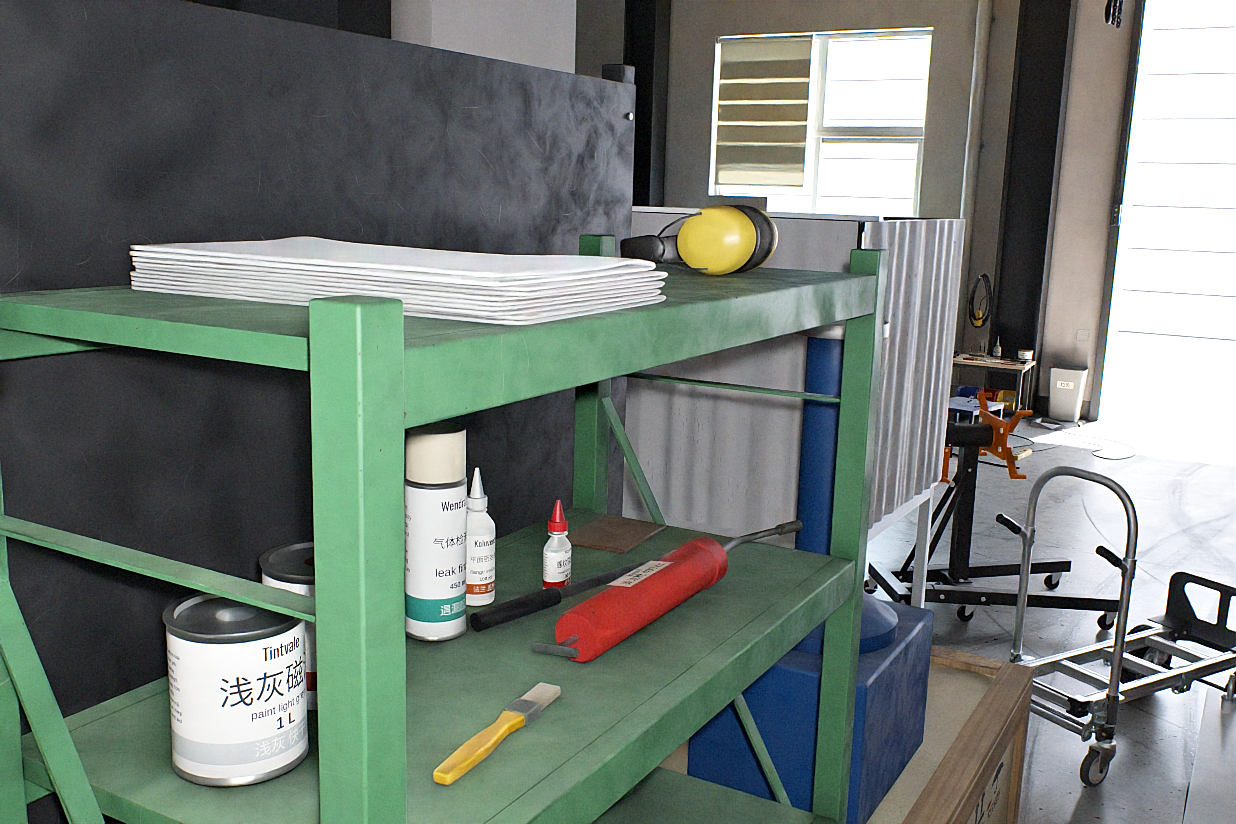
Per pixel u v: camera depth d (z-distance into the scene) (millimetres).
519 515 1722
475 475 1325
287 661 936
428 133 1436
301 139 1256
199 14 1122
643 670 1175
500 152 1570
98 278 1062
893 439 3714
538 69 1623
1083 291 9892
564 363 851
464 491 1223
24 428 1017
